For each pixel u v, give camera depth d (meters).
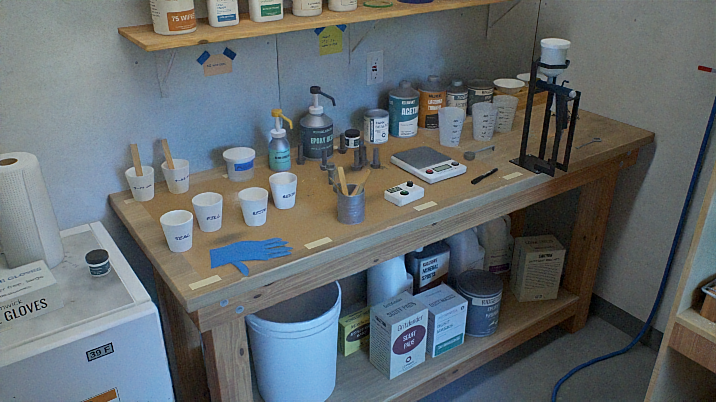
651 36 2.172
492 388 2.329
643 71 2.231
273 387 1.927
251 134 1.988
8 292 1.341
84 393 1.379
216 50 1.811
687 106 2.132
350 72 2.116
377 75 2.179
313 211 1.686
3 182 1.399
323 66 2.044
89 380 1.373
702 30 2.024
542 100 2.490
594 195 2.315
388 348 2.038
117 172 1.782
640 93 2.264
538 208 2.831
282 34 1.913
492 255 2.596
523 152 1.921
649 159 2.304
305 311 2.108
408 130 2.158
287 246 1.524
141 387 1.462
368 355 2.198
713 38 2.002
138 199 1.735
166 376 1.492
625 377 2.380
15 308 1.338
